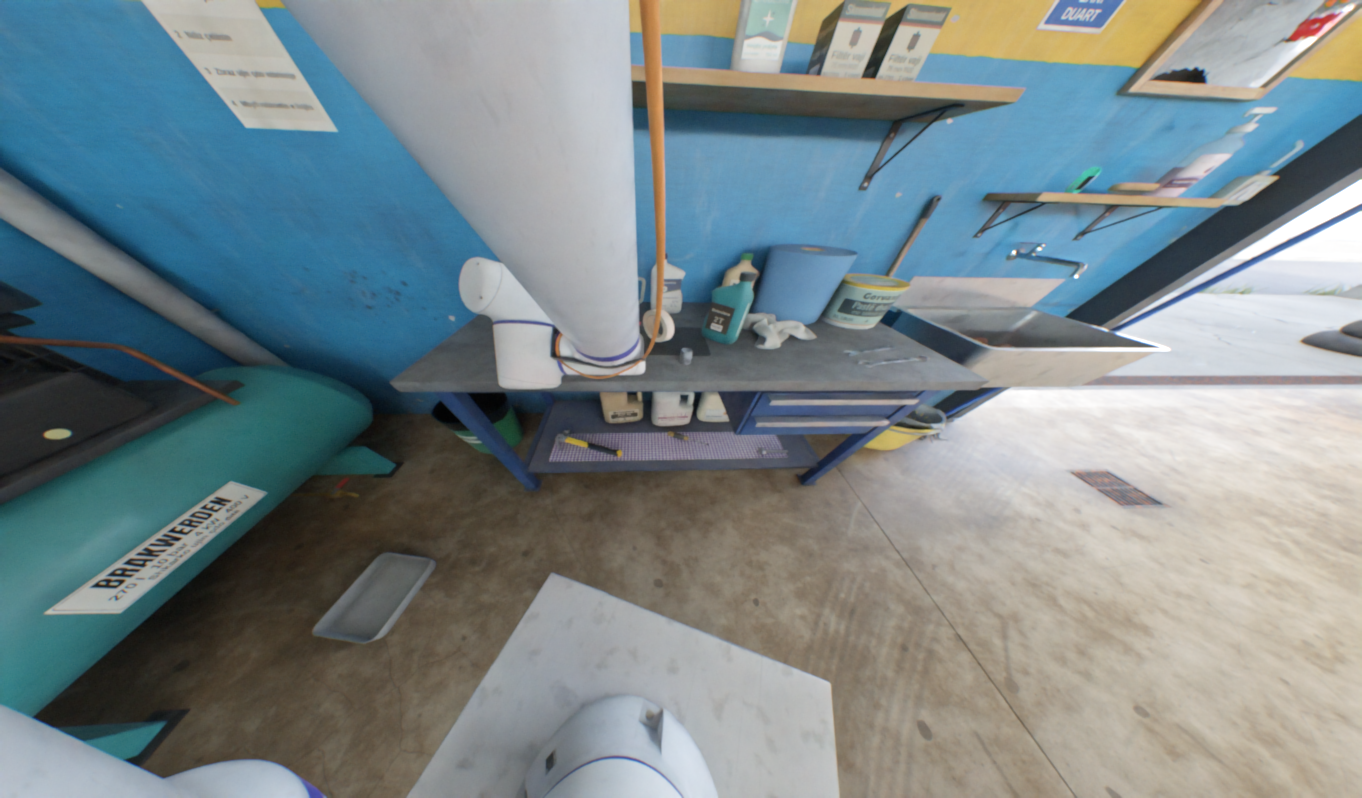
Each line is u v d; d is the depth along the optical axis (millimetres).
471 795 264
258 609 866
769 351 760
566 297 197
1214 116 711
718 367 681
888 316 1184
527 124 87
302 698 719
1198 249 926
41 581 533
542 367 440
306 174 738
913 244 943
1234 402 1975
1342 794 645
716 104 618
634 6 549
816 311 896
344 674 757
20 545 534
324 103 637
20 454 561
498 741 290
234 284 969
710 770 279
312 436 959
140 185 743
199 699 713
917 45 497
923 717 723
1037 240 948
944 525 1157
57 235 741
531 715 305
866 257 974
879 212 861
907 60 511
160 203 776
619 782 194
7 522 540
